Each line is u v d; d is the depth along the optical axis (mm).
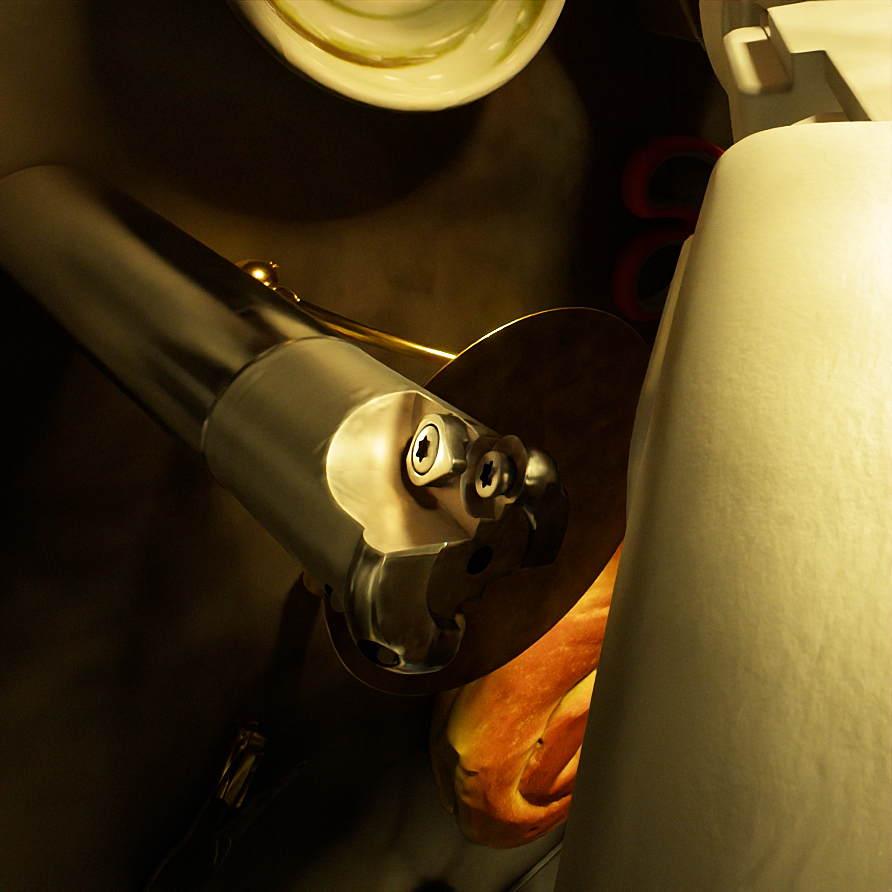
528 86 262
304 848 269
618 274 311
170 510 205
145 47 175
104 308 127
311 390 106
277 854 261
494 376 200
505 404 208
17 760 192
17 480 177
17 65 159
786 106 82
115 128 175
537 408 219
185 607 215
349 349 119
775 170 52
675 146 311
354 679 268
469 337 269
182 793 228
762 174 52
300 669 250
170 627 213
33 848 200
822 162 52
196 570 215
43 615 188
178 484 205
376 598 87
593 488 246
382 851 300
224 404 108
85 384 183
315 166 212
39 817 199
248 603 230
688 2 269
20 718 190
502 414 209
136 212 151
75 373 181
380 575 87
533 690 290
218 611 223
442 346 261
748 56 91
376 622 87
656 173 325
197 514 211
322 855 276
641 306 321
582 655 300
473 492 102
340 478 97
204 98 187
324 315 191
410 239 241
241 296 126
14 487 177
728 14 120
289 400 105
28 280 142
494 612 223
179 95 183
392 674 194
